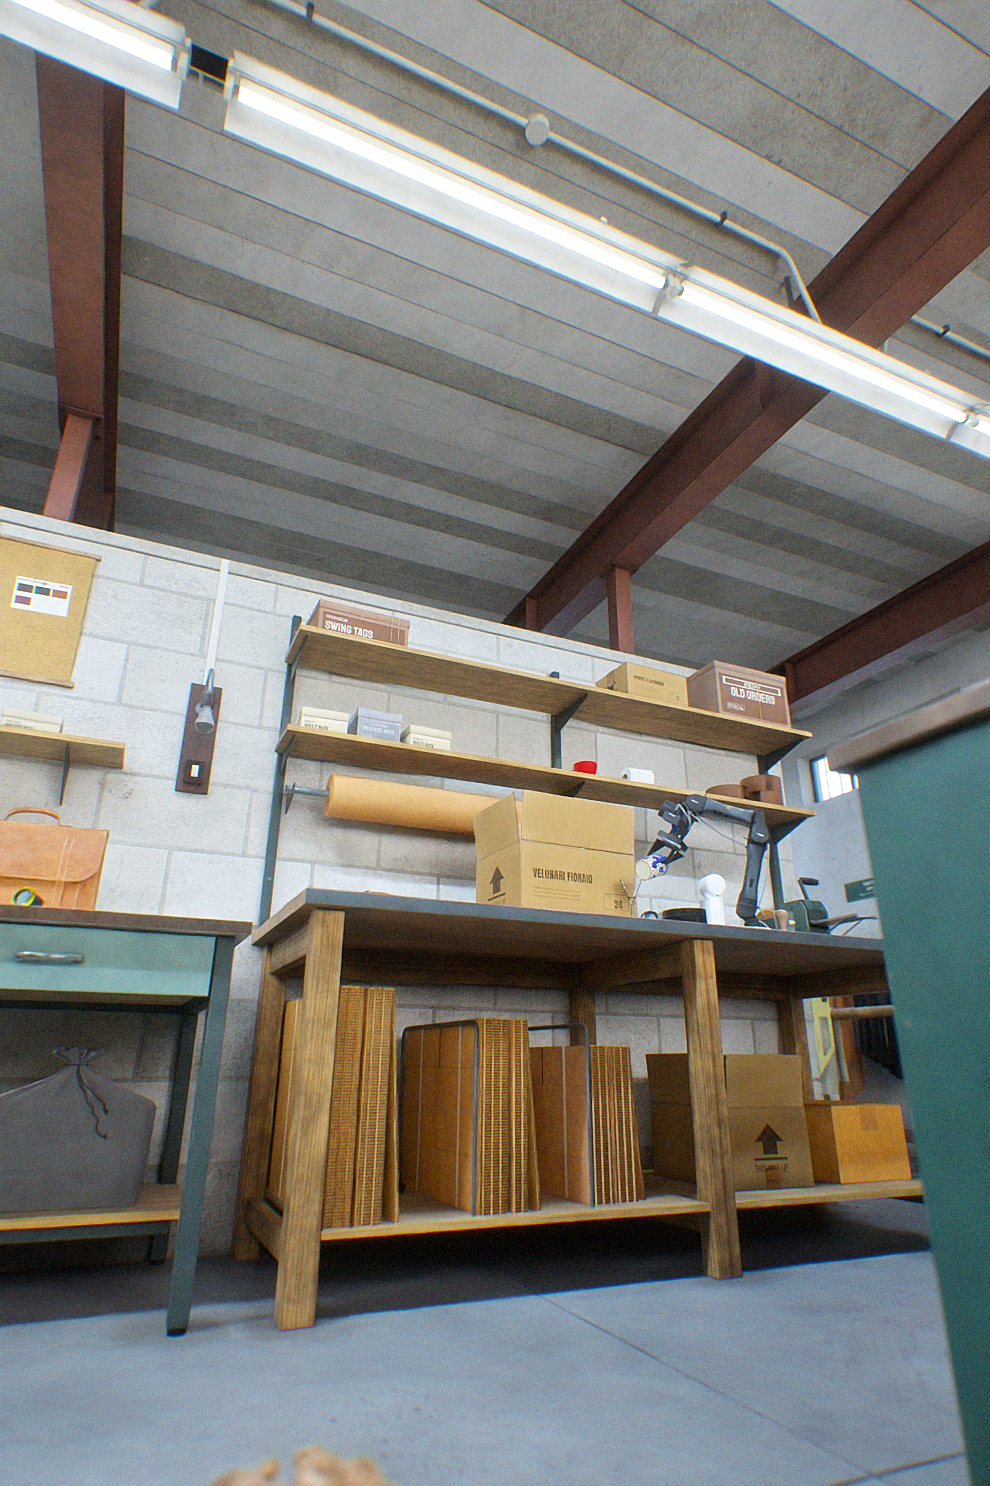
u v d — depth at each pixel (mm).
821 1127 2559
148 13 1734
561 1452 1121
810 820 6034
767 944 2453
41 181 2476
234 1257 2189
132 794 2561
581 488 3777
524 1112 2020
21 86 2237
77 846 2092
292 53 2159
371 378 3181
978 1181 882
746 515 3953
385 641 2812
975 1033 911
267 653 2906
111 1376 1379
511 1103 2032
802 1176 2388
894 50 2142
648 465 3614
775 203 2525
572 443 3505
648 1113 2929
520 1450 1126
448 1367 1432
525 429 3430
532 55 2159
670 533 3573
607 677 3313
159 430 3454
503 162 2415
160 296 2846
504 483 3752
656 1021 3068
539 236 2223
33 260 2723
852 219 2570
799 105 2266
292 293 2833
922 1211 3025
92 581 2731
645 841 3322
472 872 2956
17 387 3238
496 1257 2251
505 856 2396
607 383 3197
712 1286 1972
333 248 2673
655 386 3207
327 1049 1826
